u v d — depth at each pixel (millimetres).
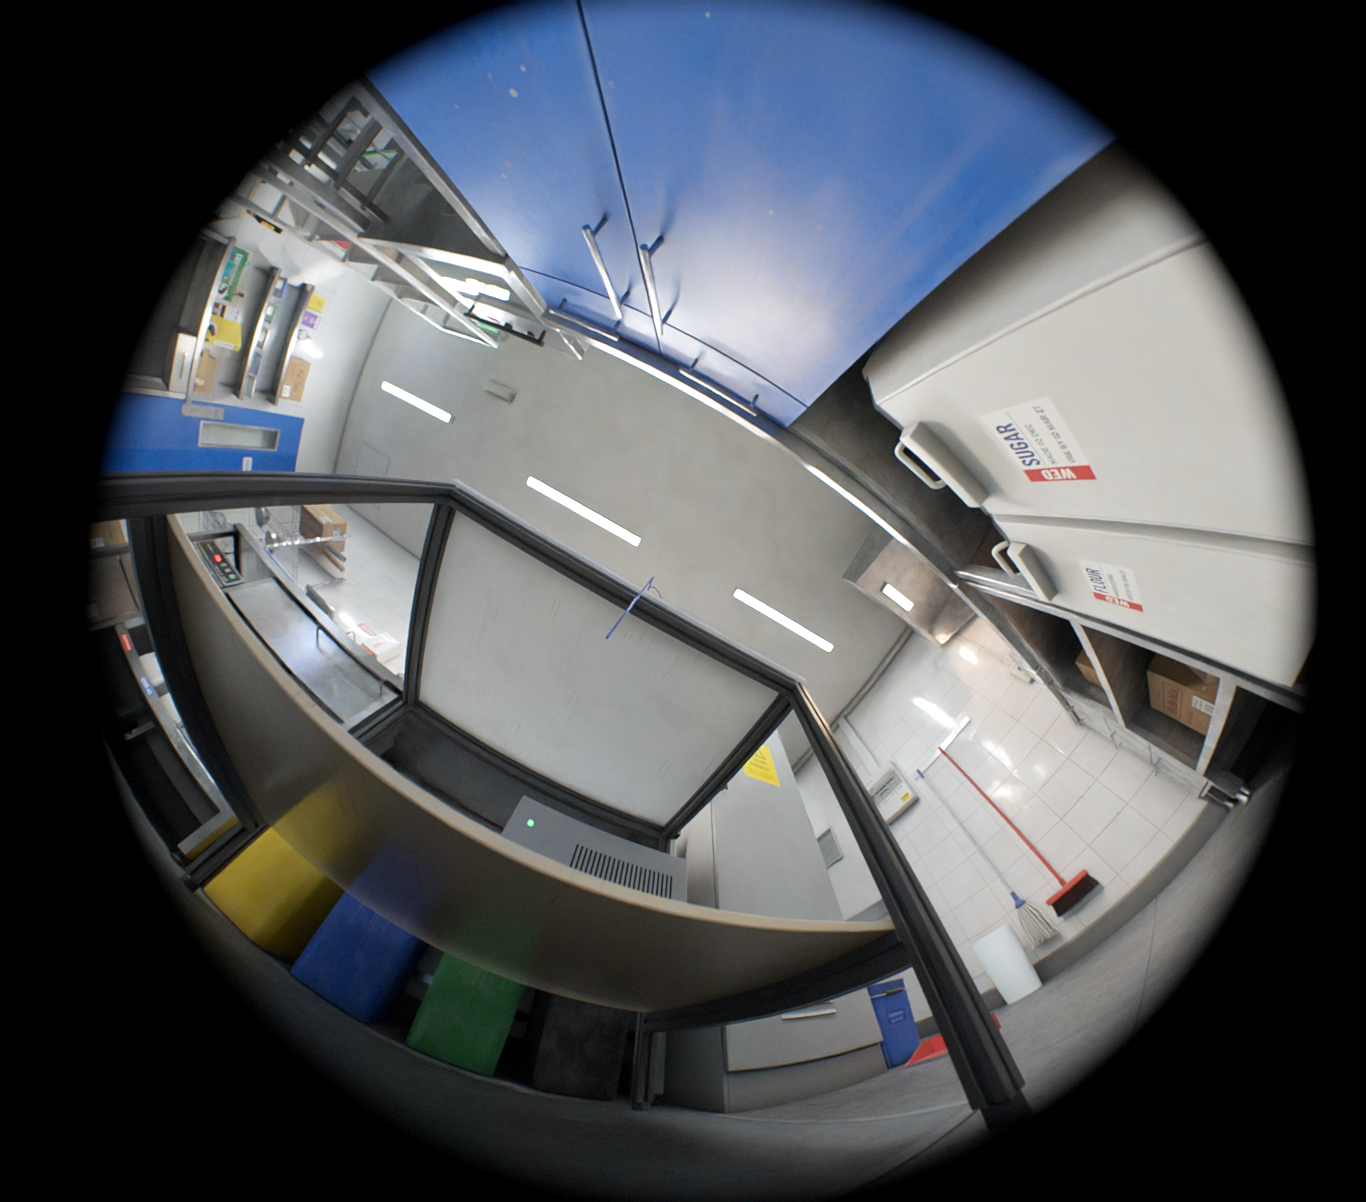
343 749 135
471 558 680
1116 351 80
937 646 2270
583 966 245
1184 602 141
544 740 839
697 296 345
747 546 2455
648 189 184
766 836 1007
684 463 2269
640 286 369
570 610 720
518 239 314
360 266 1167
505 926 209
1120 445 126
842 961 234
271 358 950
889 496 661
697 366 568
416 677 765
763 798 1212
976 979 655
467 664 766
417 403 1976
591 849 441
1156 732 443
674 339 498
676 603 2587
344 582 1579
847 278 207
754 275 262
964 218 95
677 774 873
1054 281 90
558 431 2177
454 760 973
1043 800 976
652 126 112
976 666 1827
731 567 2503
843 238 167
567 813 1036
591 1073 260
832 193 130
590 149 141
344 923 269
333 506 2072
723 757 853
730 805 1084
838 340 299
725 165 138
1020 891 800
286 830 227
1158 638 225
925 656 2346
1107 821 625
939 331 234
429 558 634
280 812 203
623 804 919
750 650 758
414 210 314
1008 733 1372
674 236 244
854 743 2546
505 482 2277
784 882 829
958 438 291
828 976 234
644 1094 214
